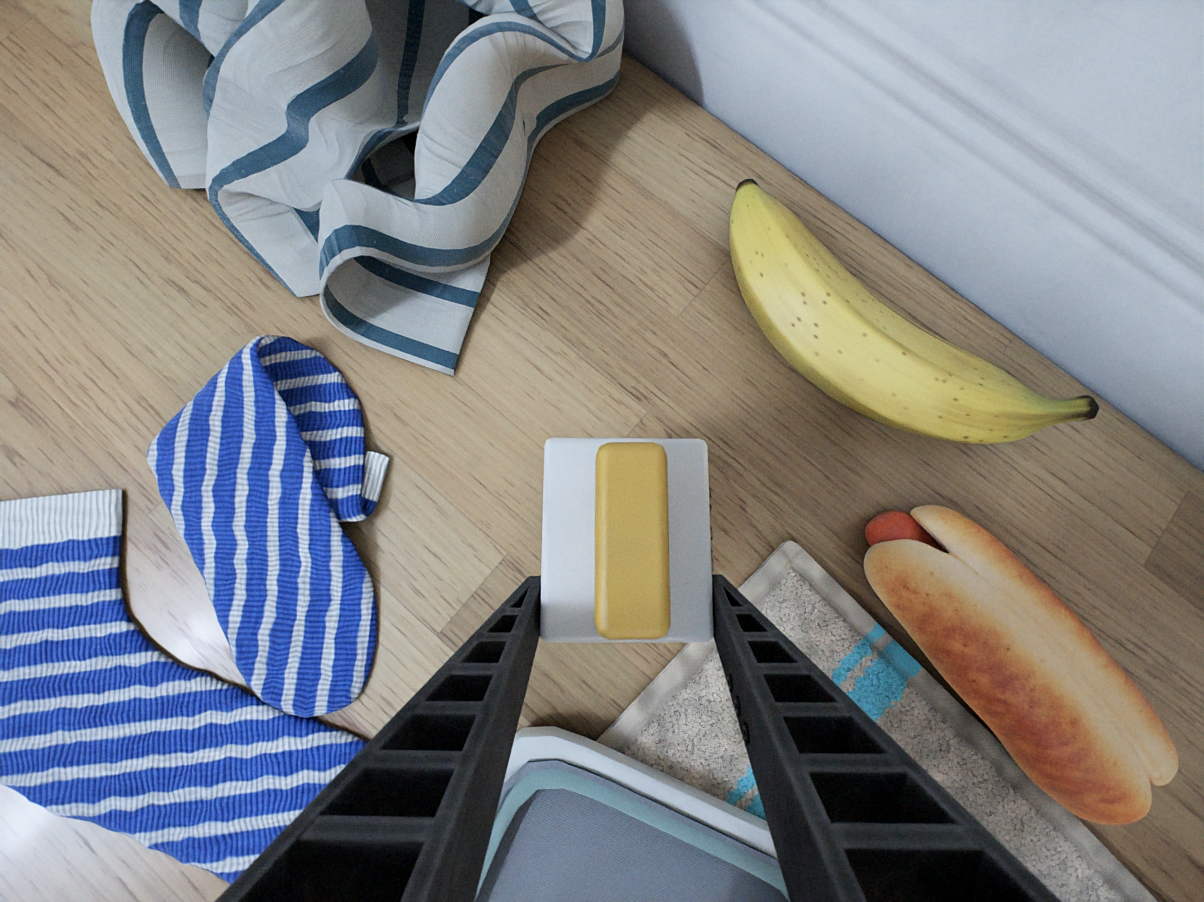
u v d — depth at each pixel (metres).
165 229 0.220
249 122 0.185
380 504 0.200
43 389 0.206
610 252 0.222
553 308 0.217
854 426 0.210
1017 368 0.217
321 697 0.183
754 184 0.203
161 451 0.189
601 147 0.232
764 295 0.192
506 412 0.208
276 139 0.189
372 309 0.210
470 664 0.092
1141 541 0.204
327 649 0.186
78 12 0.240
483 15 0.238
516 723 0.094
